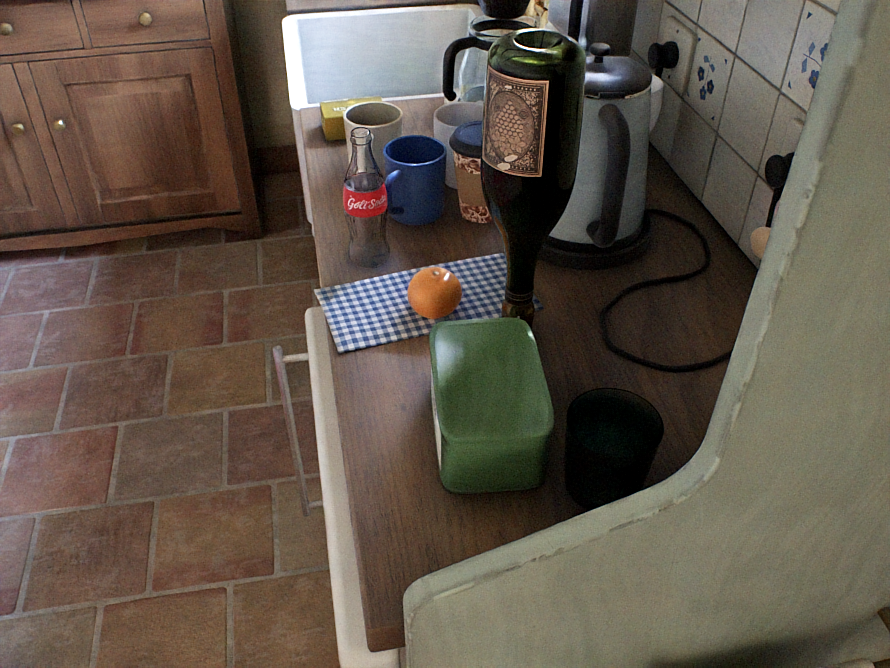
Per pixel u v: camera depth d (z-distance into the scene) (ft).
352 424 2.533
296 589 5.352
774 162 2.731
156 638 5.067
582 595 1.943
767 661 2.450
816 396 1.614
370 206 2.980
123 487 6.004
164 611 5.217
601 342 2.845
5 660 4.927
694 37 3.399
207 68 7.321
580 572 1.870
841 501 1.907
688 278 3.145
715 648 2.305
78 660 4.941
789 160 2.718
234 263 8.258
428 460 2.421
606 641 2.131
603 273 3.167
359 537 2.205
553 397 2.631
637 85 2.836
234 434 6.429
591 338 2.862
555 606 1.951
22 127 7.232
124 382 6.886
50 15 6.748
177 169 7.904
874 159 1.245
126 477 6.079
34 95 7.152
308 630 5.123
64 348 7.223
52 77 7.084
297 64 4.891
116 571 5.442
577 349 2.816
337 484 2.590
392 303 2.998
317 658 4.977
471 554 2.165
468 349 2.446
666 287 3.099
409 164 3.222
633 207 3.117
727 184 3.323
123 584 5.365
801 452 1.734
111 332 7.399
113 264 8.240
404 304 2.993
